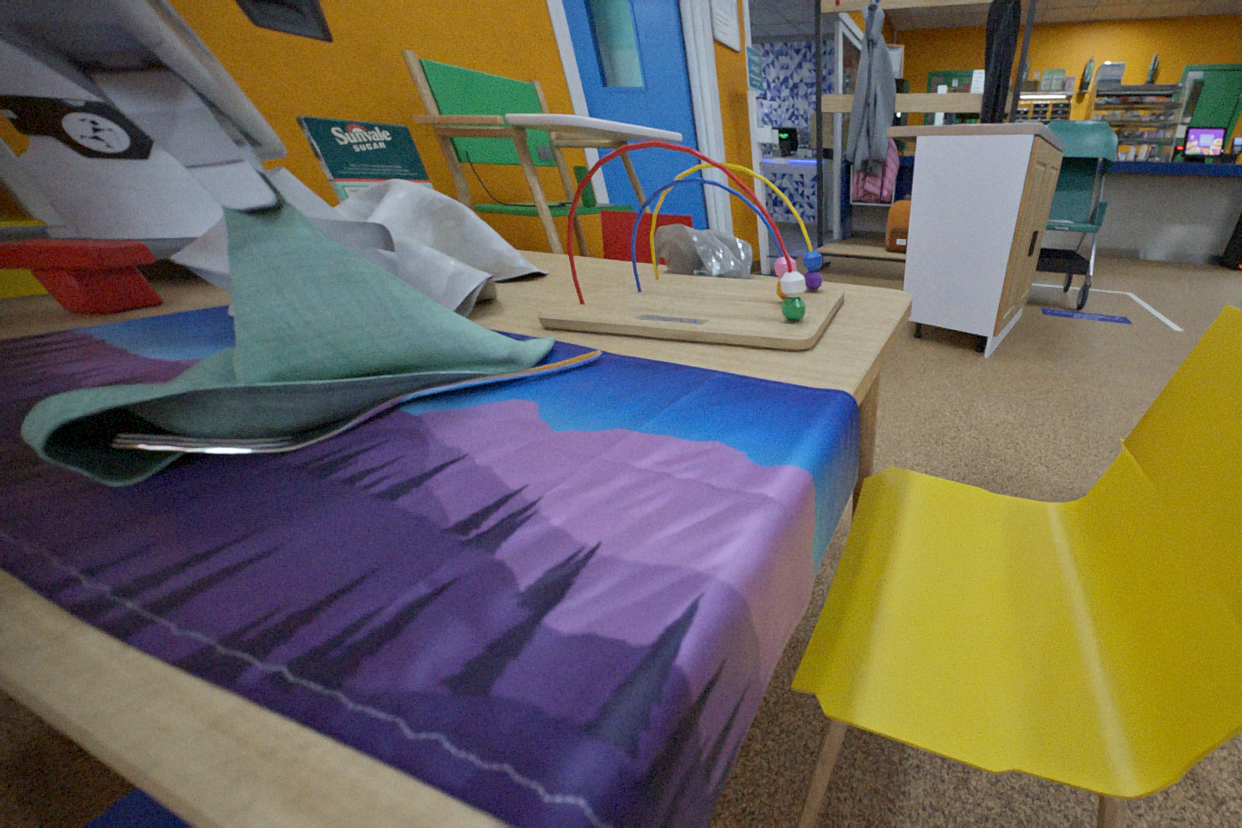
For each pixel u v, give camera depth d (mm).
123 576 146
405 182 439
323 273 216
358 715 112
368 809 96
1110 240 4571
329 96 1026
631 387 287
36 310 382
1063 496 990
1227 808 496
